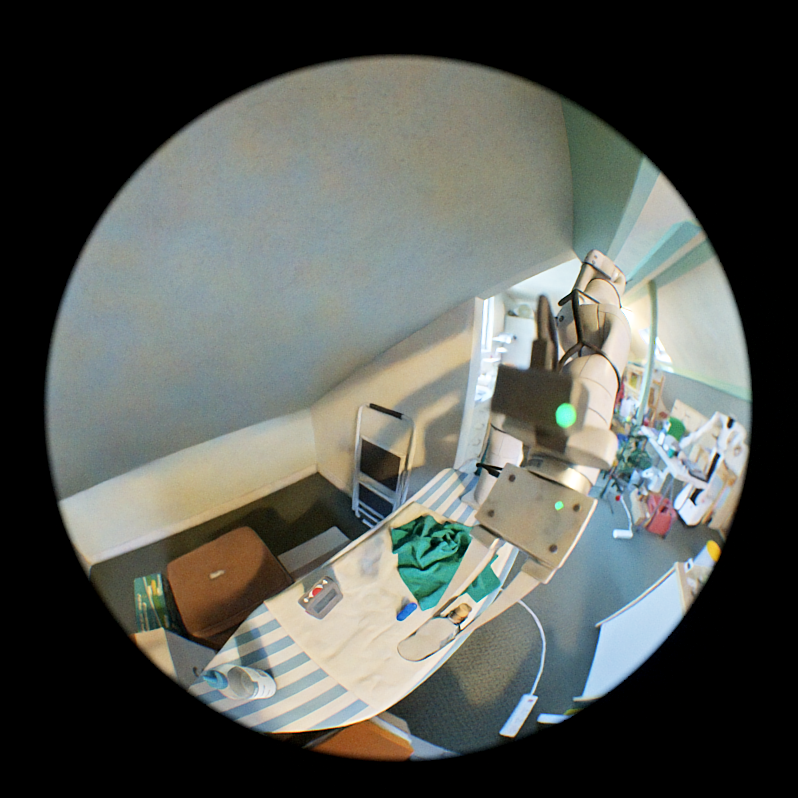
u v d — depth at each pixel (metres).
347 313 0.565
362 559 0.414
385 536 0.486
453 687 0.313
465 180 0.189
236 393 0.704
